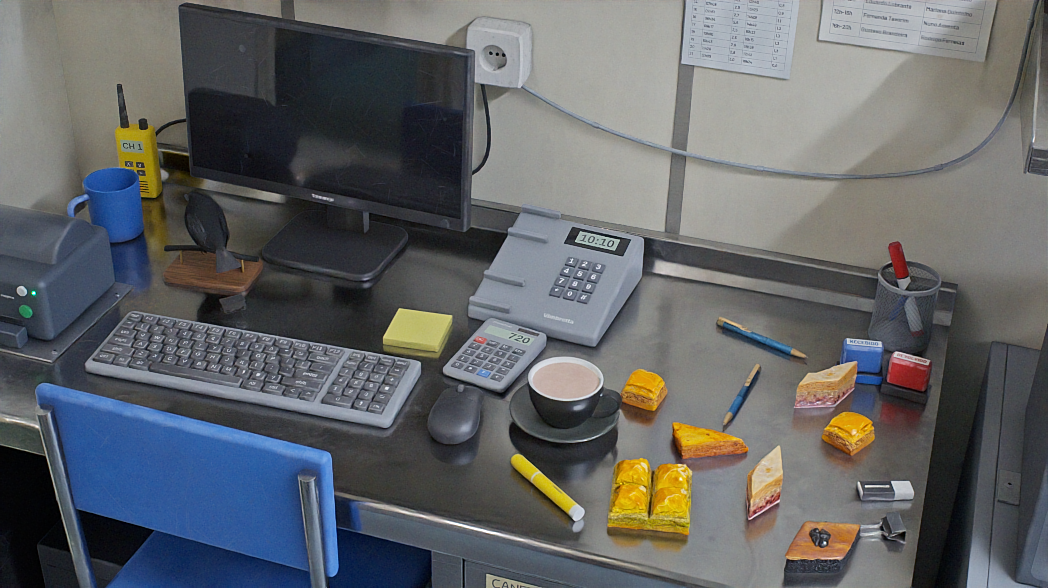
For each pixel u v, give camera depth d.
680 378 1.884
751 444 1.769
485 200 2.179
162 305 2.007
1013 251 1.956
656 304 2.035
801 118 1.956
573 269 2.011
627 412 1.819
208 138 2.096
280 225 2.203
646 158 2.062
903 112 1.907
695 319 2.004
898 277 1.945
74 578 2.169
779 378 1.889
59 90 2.315
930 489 2.194
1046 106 1.545
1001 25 1.809
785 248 2.065
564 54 2.020
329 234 2.159
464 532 1.633
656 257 2.111
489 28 1.987
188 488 1.682
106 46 2.263
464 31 2.051
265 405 1.811
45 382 1.847
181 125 2.295
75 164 2.396
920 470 1.732
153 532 2.043
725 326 1.982
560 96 2.055
